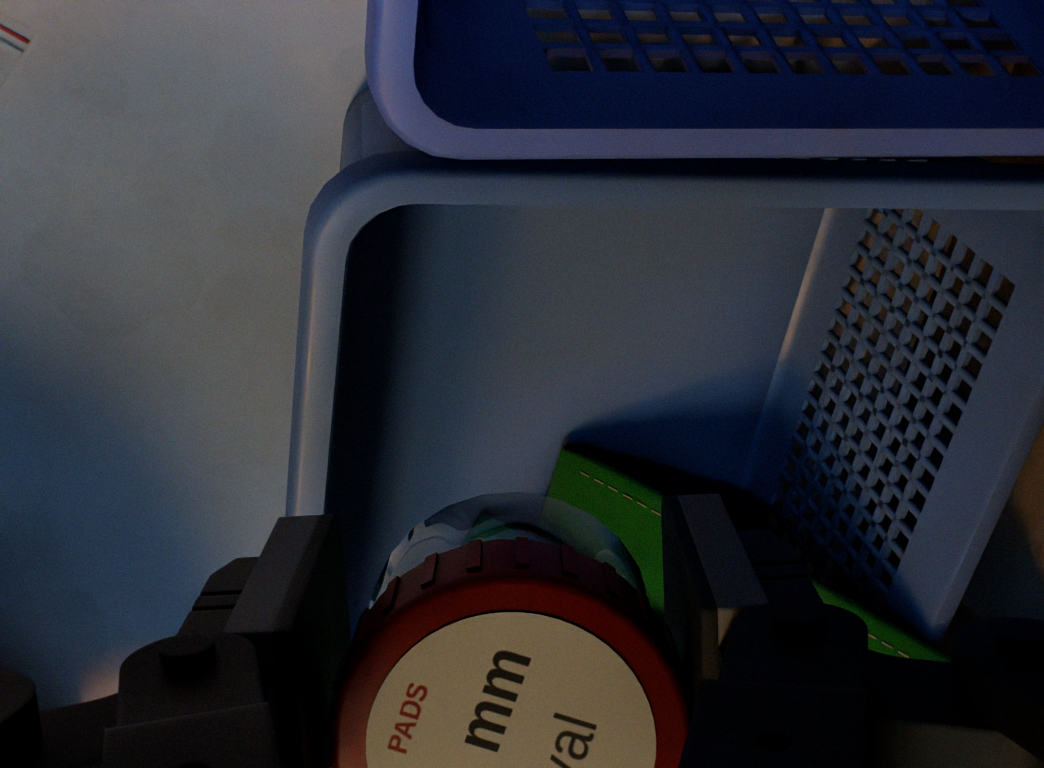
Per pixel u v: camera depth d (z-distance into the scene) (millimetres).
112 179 381
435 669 140
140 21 356
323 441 325
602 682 140
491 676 140
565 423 472
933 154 310
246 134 382
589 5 321
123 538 457
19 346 405
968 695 115
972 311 395
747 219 439
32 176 374
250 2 361
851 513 540
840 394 455
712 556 143
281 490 462
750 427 494
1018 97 319
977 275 392
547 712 141
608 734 141
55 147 371
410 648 140
